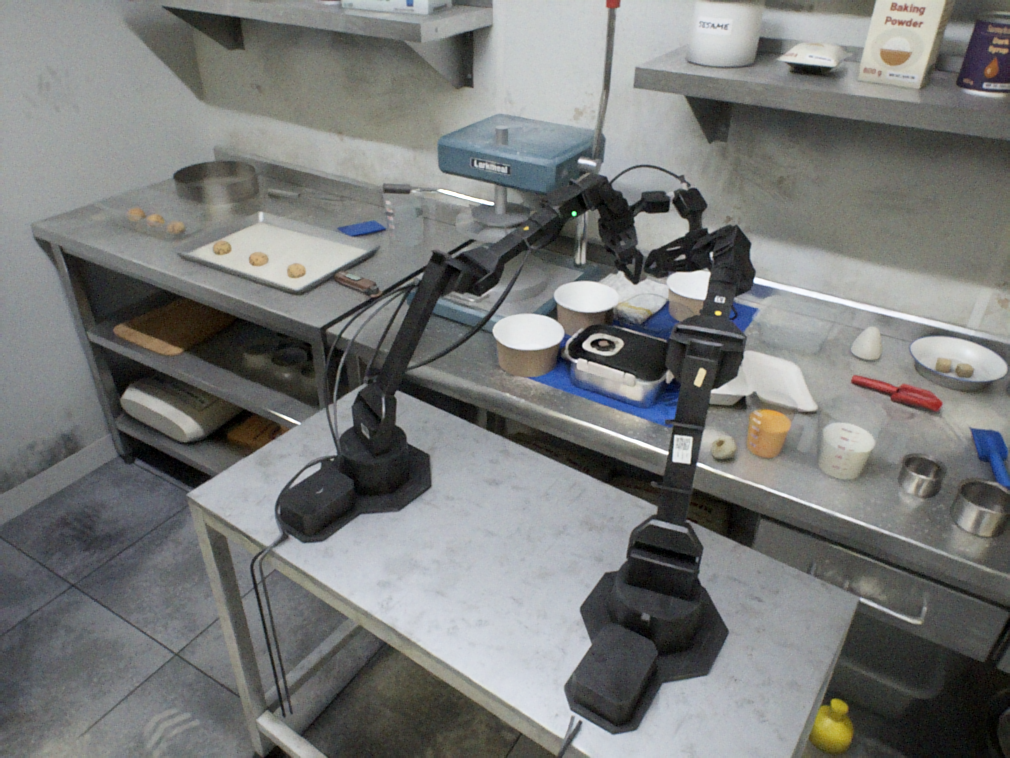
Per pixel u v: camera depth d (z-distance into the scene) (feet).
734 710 3.494
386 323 6.038
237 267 6.818
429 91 7.224
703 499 7.045
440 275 4.276
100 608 7.420
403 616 3.906
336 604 4.119
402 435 4.705
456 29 6.185
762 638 3.822
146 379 8.706
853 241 5.831
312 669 6.119
